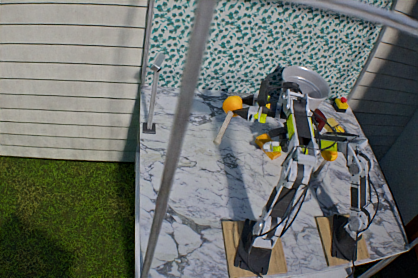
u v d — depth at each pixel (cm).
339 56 167.5
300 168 94.2
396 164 233.8
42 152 221.8
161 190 65.0
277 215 105.4
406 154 222.0
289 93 109.2
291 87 115.6
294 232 125.5
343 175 149.3
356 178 108.9
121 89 187.1
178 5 147.3
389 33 164.3
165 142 152.6
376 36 157.3
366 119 216.3
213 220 126.8
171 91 178.2
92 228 194.8
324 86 161.3
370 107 207.7
